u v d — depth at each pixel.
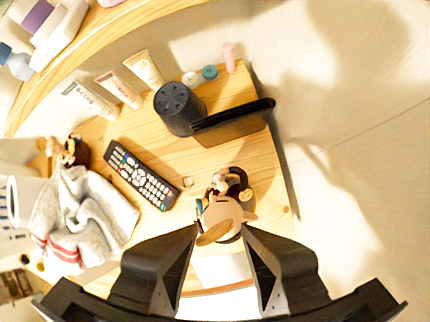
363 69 0.065
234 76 0.306
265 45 0.211
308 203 0.218
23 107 0.089
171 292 0.075
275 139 0.335
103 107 0.283
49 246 0.211
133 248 0.065
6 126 0.095
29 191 0.197
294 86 0.172
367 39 0.051
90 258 0.220
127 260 0.057
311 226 0.217
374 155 0.075
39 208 0.208
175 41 0.233
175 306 0.069
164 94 0.237
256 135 0.281
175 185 0.289
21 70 0.073
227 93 0.302
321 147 0.150
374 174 0.078
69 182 0.251
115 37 0.085
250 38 0.260
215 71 0.296
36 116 0.240
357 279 0.091
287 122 0.235
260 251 0.082
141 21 0.081
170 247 0.075
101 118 0.345
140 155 0.310
